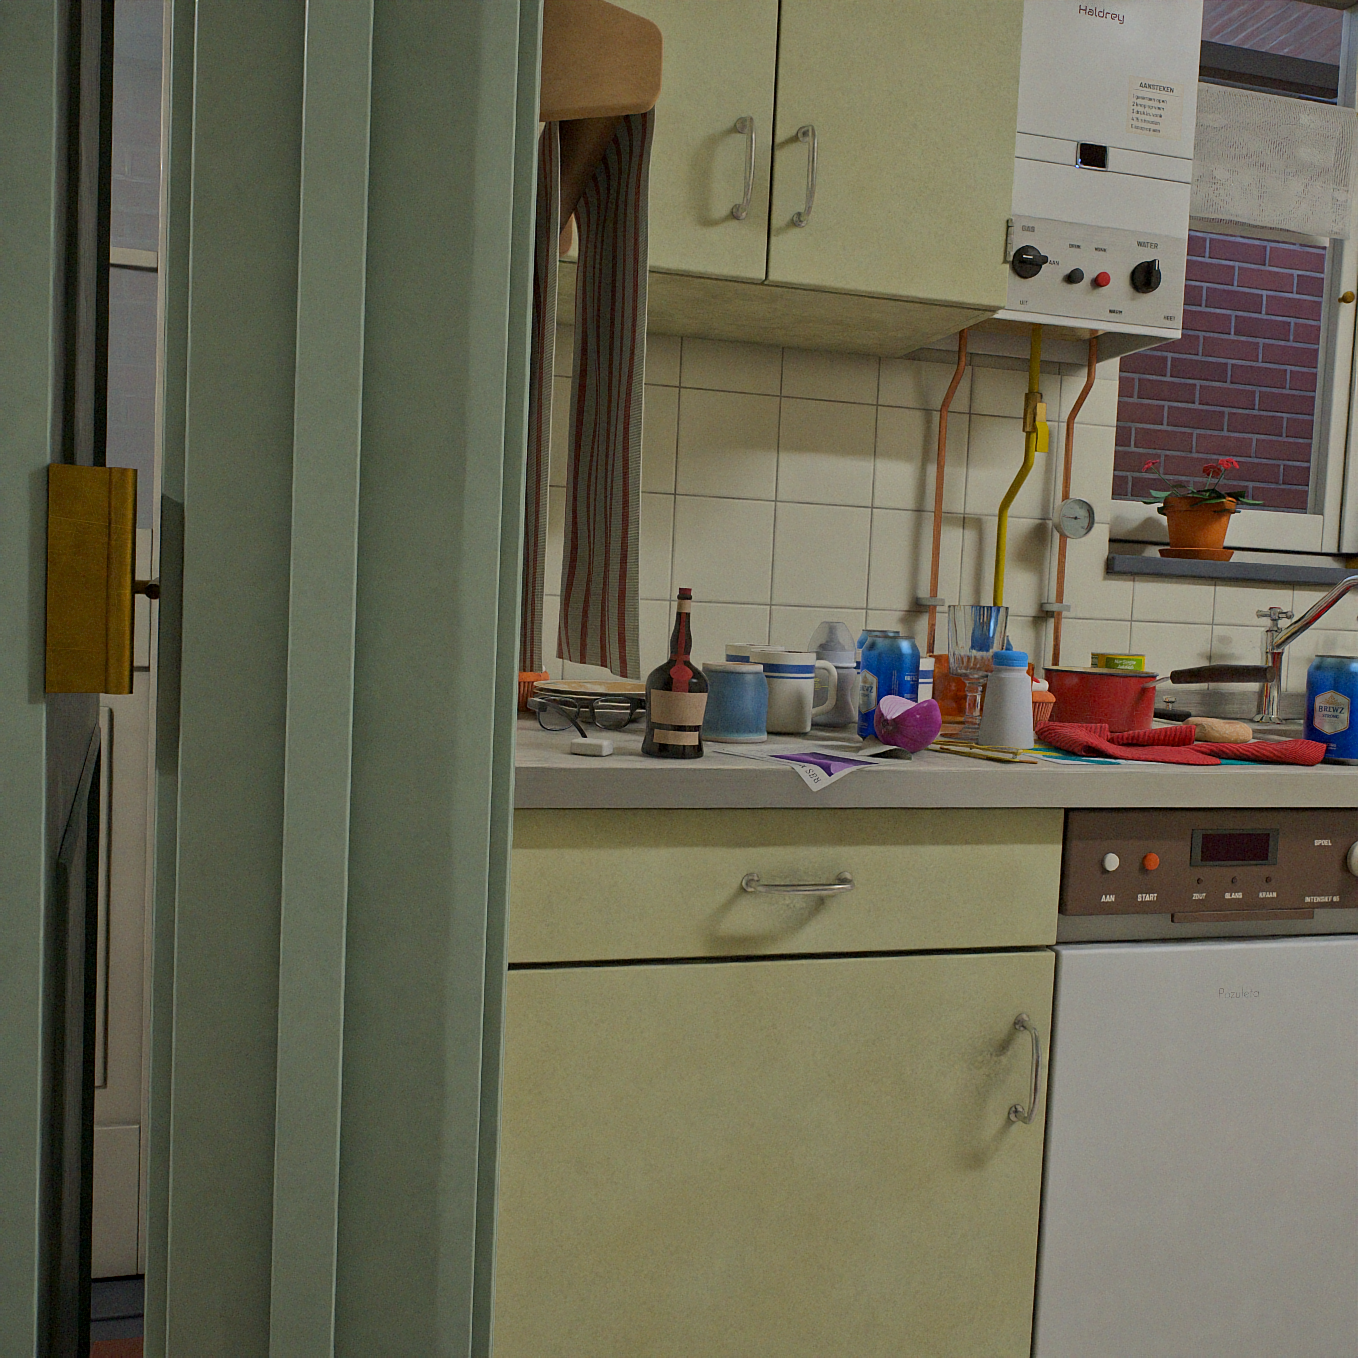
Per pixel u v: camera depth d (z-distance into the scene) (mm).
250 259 538
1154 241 1621
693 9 1329
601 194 883
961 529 1806
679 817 1130
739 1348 1181
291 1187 557
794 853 1162
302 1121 556
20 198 509
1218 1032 1298
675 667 1149
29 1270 539
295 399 536
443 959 580
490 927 592
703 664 1319
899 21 1390
